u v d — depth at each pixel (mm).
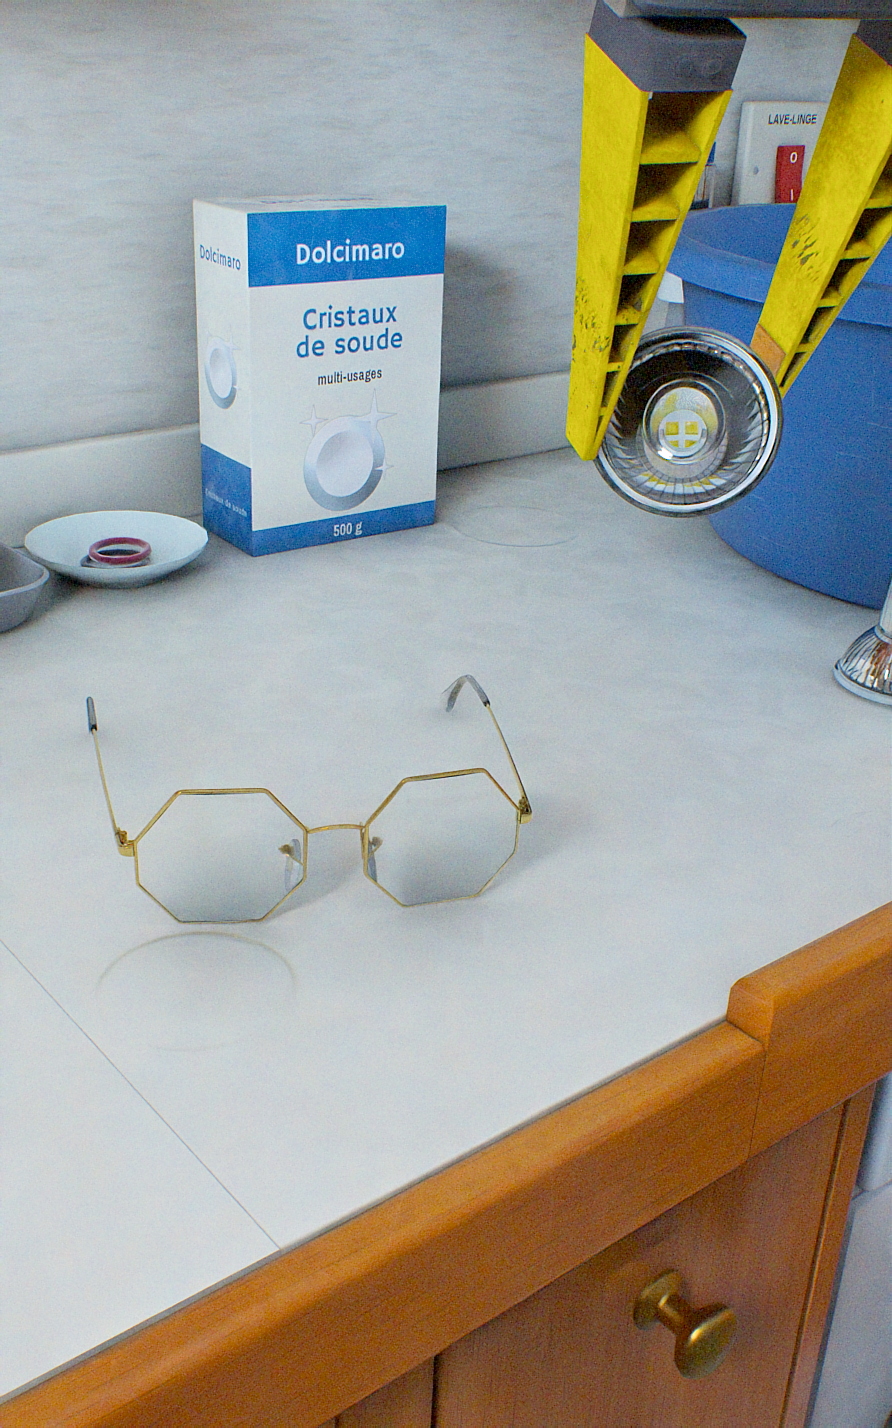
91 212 742
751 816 547
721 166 1007
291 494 774
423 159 854
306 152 805
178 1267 341
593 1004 439
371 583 749
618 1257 492
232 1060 408
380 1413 436
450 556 791
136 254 766
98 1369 314
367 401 779
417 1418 450
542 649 681
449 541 814
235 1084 399
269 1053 412
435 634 692
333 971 448
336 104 806
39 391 760
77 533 764
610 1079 411
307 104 795
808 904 494
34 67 699
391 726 602
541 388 962
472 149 873
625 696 638
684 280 789
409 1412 446
